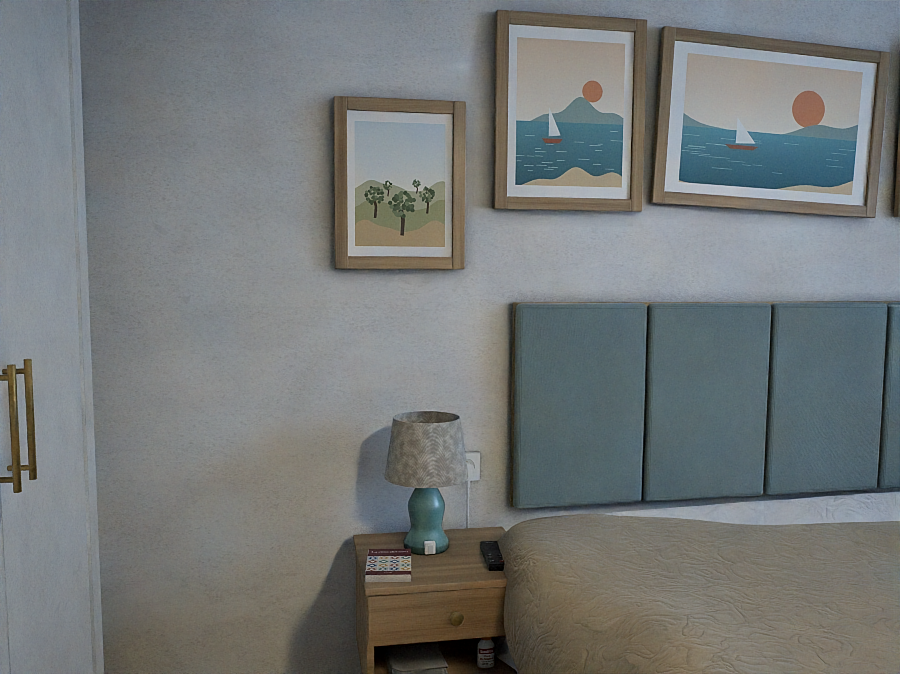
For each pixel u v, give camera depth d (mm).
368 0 2142
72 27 1706
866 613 1638
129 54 2046
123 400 2125
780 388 2410
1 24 1312
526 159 2235
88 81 2034
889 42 2436
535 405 2272
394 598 1872
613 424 2321
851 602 1691
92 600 1819
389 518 2291
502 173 2215
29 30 1452
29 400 1287
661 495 2372
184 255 2118
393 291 2230
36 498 1461
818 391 2435
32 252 1457
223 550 2213
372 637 1871
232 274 2146
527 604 1797
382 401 2255
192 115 2088
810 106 2378
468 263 2262
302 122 2141
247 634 2248
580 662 1559
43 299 1517
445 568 1983
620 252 2342
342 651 2304
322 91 2143
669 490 2375
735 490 2416
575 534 2019
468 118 2222
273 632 2261
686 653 1418
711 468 2394
